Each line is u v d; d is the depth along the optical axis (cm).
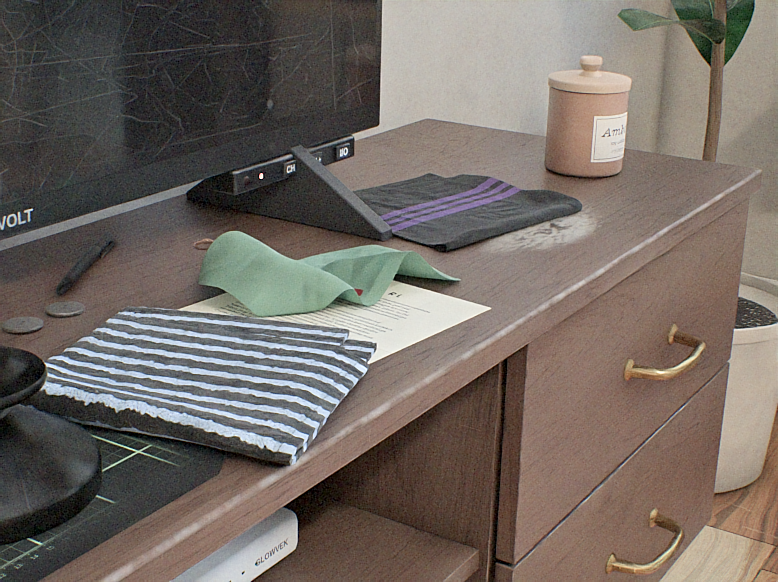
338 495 111.4
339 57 117.0
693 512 146.2
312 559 102.5
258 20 106.1
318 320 92.3
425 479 105.8
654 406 126.3
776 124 239.3
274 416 73.5
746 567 172.5
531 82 200.3
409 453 105.9
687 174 136.4
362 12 118.7
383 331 90.6
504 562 104.7
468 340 89.4
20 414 66.2
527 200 122.5
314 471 73.1
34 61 86.6
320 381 78.7
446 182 128.6
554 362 102.3
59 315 91.4
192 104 101.2
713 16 181.8
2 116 85.2
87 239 109.2
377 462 108.1
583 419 110.4
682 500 141.4
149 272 101.5
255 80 107.3
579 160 132.9
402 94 168.5
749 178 136.1
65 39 88.6
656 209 123.0
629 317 115.1
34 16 85.9
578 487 112.7
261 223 115.1
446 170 135.3
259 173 109.8
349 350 86.1
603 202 124.9
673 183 132.6
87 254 102.4
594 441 113.8
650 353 122.1
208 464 70.3
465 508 104.3
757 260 248.3
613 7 221.7
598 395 112.3
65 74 89.2
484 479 102.5
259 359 81.4
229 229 113.1
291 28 110.1
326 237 111.6
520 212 118.8
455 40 177.5
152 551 62.3
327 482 111.7
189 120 101.2
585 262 106.8
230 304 95.0
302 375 79.2
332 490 111.6
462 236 109.7
